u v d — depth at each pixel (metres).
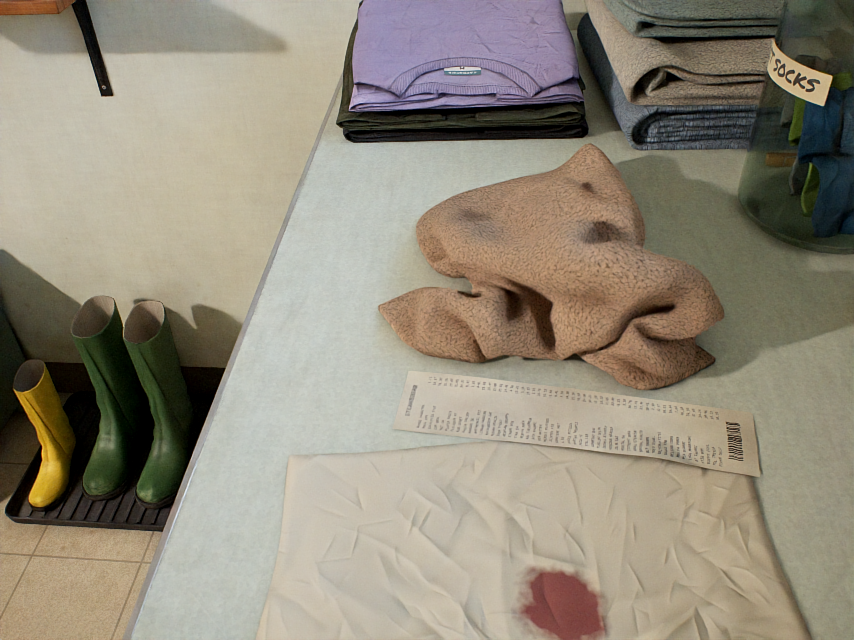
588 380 0.575
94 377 1.600
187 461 1.678
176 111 1.391
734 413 0.545
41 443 1.629
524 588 0.446
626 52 0.834
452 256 0.631
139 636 0.430
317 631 0.429
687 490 0.495
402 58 0.920
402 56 0.924
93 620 1.426
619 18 0.846
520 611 0.435
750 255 0.690
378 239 0.725
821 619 0.425
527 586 0.447
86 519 1.596
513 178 0.804
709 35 0.825
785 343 0.600
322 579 0.454
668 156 0.832
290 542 0.473
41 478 1.630
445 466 0.515
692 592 0.440
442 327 0.584
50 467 1.638
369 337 0.619
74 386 1.873
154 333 1.642
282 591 0.448
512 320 0.571
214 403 0.567
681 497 0.491
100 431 1.672
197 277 1.634
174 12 1.276
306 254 0.710
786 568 0.450
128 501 1.629
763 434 0.530
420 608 0.438
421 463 0.518
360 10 1.011
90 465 1.647
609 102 0.897
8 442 1.771
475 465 0.515
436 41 0.952
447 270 0.668
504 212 0.672
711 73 0.794
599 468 0.510
